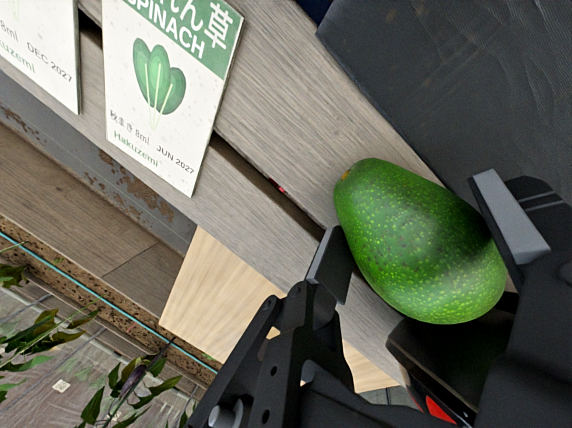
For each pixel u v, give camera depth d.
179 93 0.106
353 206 0.080
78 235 1.101
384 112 0.088
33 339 0.981
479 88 0.076
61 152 1.180
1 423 1.773
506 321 0.078
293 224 0.135
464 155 0.088
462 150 0.088
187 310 0.384
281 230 0.141
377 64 0.077
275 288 0.274
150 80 0.106
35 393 1.963
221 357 0.466
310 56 0.086
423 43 0.070
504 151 0.084
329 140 0.102
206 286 0.320
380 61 0.076
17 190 1.048
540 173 0.084
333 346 0.070
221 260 0.274
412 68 0.075
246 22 0.086
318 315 0.076
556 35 0.065
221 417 0.059
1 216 1.060
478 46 0.069
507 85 0.074
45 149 1.204
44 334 0.971
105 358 2.064
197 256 0.284
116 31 0.099
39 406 1.937
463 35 0.068
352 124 0.095
